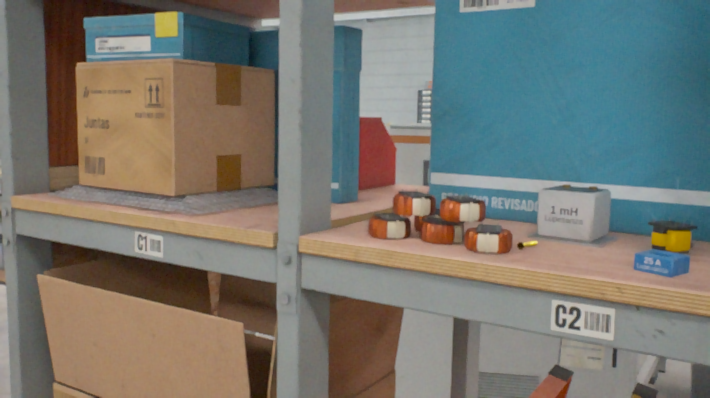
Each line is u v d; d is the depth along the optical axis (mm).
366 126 1123
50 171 1041
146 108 834
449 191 854
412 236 692
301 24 663
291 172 685
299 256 691
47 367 1030
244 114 911
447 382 2370
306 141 685
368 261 639
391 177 1213
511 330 2313
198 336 783
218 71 863
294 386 709
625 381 2271
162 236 800
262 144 946
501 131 808
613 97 733
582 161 757
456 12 827
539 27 771
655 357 3236
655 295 504
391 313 999
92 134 902
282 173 692
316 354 732
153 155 834
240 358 752
